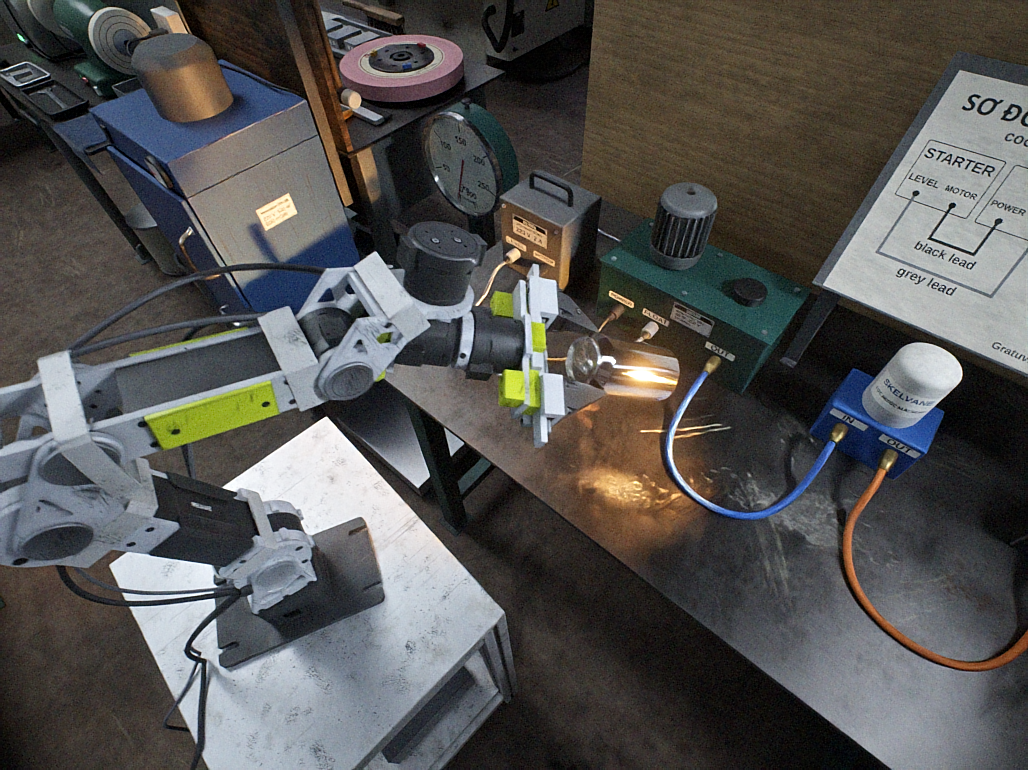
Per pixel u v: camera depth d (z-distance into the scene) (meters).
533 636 1.413
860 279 0.764
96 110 1.162
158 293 0.441
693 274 0.866
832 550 0.719
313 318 0.442
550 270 1.002
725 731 1.276
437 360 0.494
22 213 2.650
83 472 0.353
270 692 0.639
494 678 1.089
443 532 1.594
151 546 0.454
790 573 0.701
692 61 0.913
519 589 1.488
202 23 1.387
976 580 0.691
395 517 0.771
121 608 1.480
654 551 0.723
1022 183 0.656
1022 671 0.627
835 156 0.859
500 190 1.250
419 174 1.652
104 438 0.350
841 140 0.839
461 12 3.309
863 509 0.753
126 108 1.165
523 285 0.544
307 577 0.626
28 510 0.355
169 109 1.102
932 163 0.700
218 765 0.596
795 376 0.900
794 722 1.284
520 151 2.905
